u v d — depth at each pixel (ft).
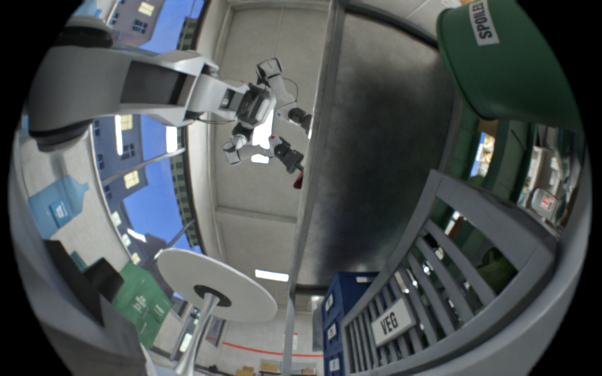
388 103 1.493
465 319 0.230
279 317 14.156
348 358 0.800
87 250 1.493
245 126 3.260
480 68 0.280
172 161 7.611
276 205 10.105
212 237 9.731
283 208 10.182
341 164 1.838
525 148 0.745
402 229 2.232
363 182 1.924
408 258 0.653
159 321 2.923
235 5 4.207
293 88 7.167
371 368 0.538
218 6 3.495
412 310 0.489
